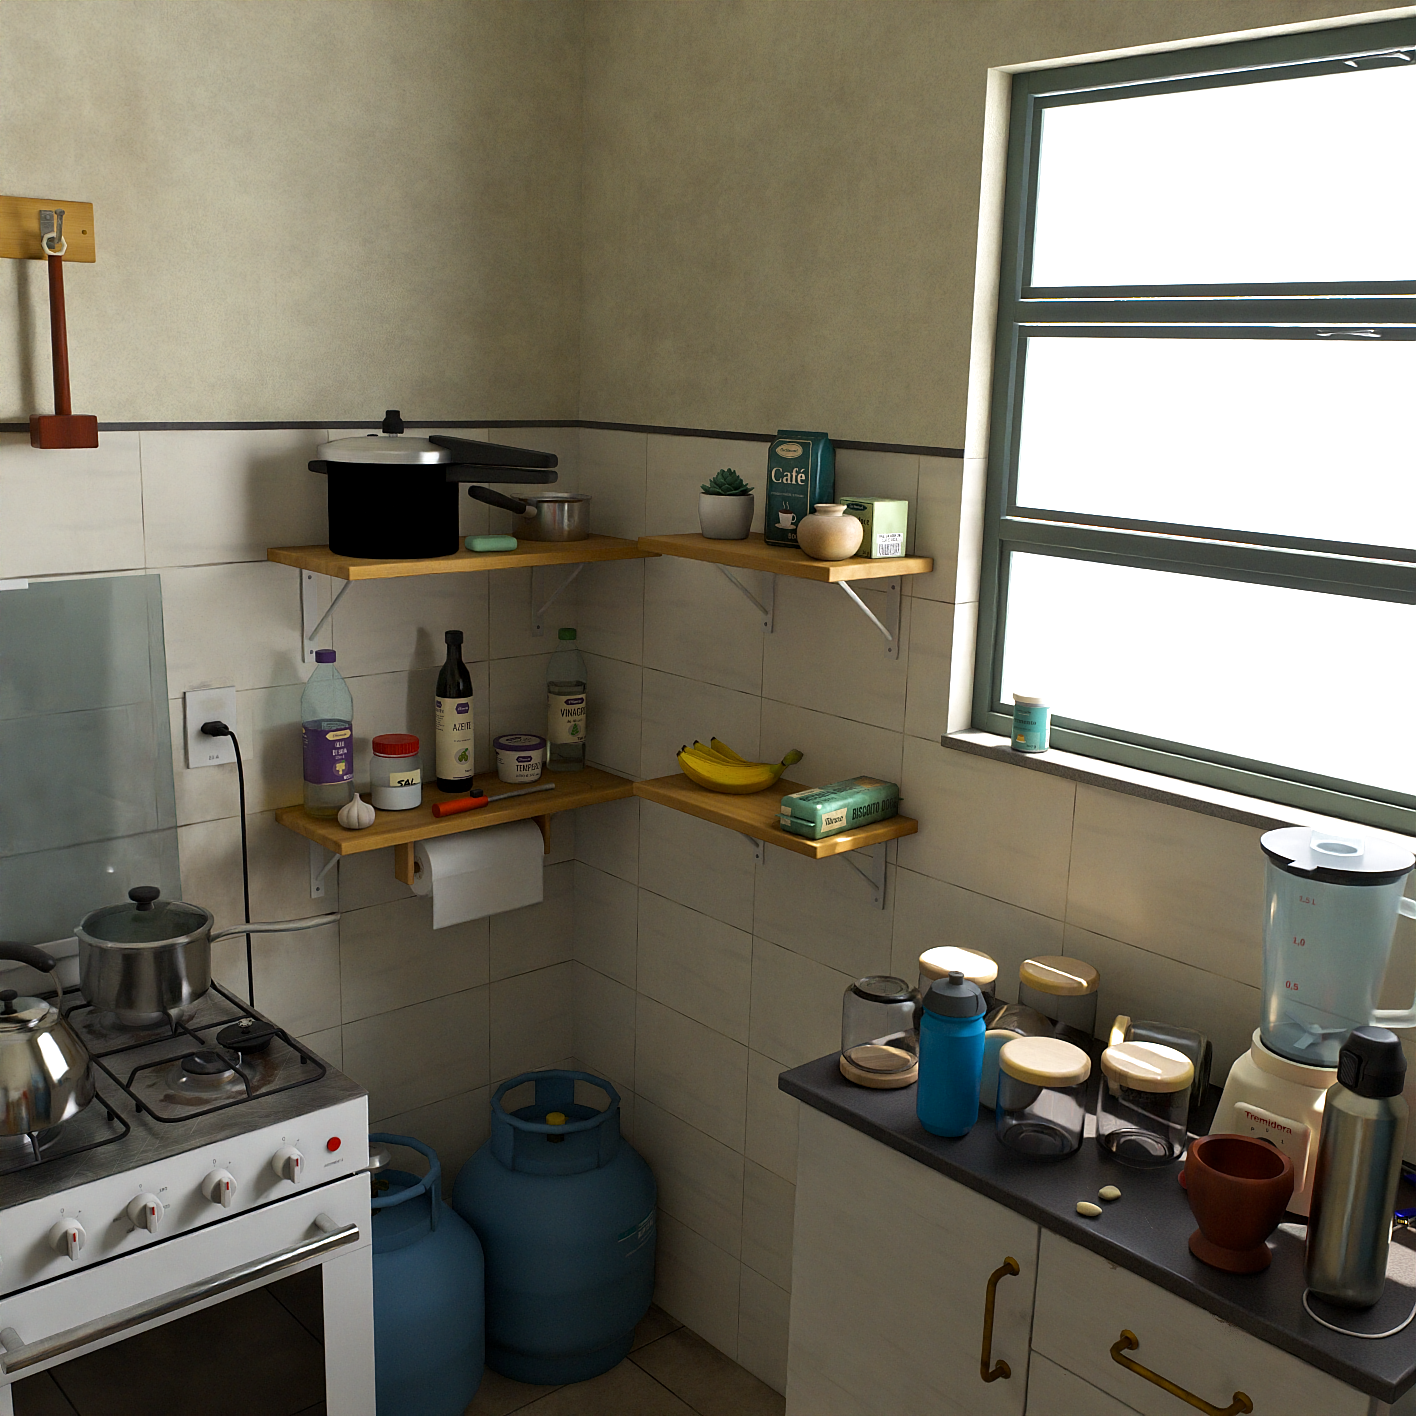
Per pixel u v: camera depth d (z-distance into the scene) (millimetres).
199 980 2074
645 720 2688
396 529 2269
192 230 2218
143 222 2170
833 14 2174
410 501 2267
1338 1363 1379
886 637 2220
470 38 2455
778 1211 2575
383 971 2661
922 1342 1796
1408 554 1714
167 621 2297
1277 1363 1444
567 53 2578
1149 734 2000
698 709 2577
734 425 2429
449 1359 2379
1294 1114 1606
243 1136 1813
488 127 2505
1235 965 1874
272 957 2513
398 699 2585
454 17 2430
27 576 2151
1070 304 1997
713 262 2421
